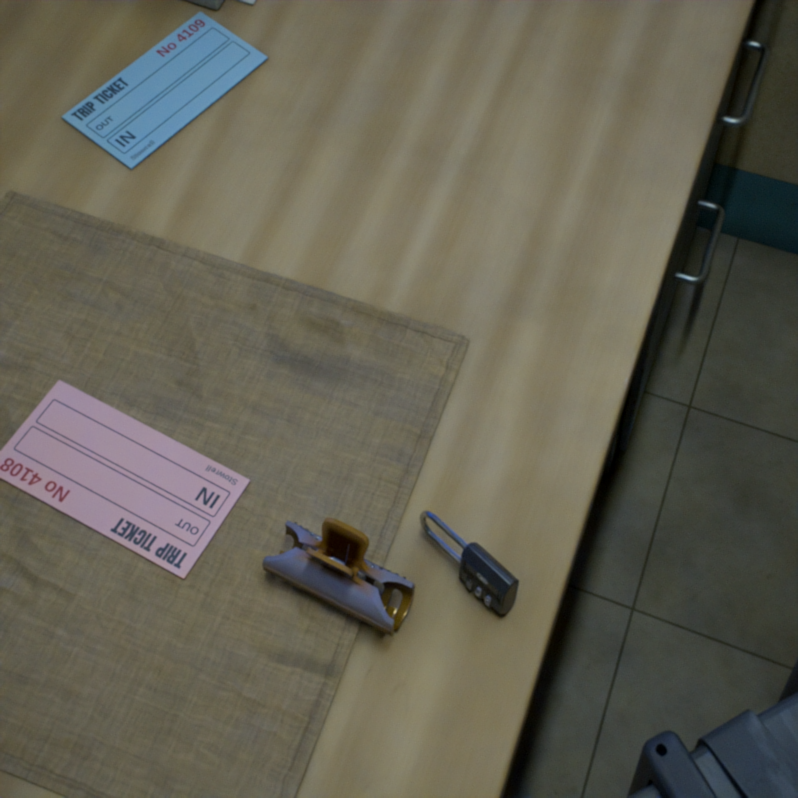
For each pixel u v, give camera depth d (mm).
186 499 883
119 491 886
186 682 817
